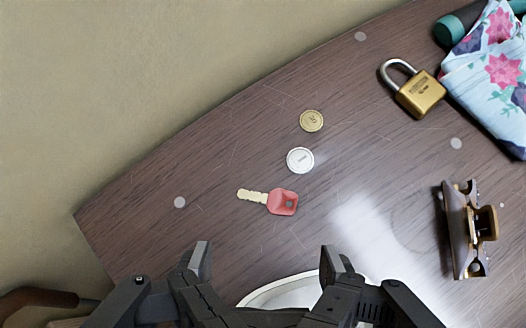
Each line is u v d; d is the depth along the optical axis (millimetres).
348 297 145
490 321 340
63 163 235
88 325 112
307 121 324
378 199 331
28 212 247
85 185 281
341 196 326
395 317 172
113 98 220
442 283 335
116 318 118
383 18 343
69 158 236
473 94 327
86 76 185
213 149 312
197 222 307
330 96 330
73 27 148
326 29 323
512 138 332
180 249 303
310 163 322
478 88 327
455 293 336
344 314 133
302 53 338
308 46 332
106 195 296
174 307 152
